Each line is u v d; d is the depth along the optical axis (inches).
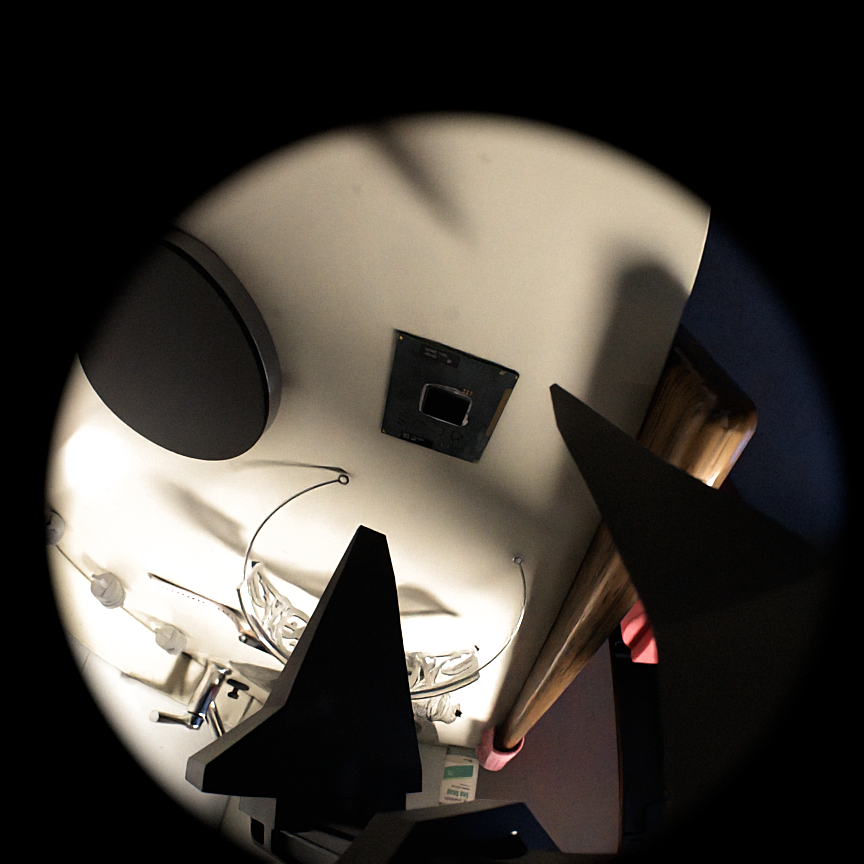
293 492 6.42
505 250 3.17
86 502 8.43
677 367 3.54
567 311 3.48
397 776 3.64
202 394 4.48
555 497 5.41
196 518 7.77
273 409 4.77
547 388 4.15
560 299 3.41
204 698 18.54
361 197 2.98
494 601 8.11
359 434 5.16
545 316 3.56
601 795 24.91
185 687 20.28
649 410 4.12
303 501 6.57
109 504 8.19
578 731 28.48
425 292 3.58
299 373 4.55
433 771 26.78
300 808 2.84
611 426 2.03
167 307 3.58
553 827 23.59
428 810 2.05
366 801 3.28
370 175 2.83
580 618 6.29
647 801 48.64
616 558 4.85
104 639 14.68
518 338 3.78
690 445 3.23
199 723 17.88
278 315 3.99
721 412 2.92
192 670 20.91
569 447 2.22
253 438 4.94
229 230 3.29
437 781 26.26
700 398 3.06
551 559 6.58
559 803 24.77
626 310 3.35
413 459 5.34
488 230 3.06
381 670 3.97
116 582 12.25
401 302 3.70
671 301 3.19
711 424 3.00
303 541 7.62
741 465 40.99
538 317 3.58
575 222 2.88
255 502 6.87
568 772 26.31
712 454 3.17
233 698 22.92
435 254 3.29
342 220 3.16
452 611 8.85
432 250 3.27
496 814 2.07
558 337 3.69
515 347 3.86
